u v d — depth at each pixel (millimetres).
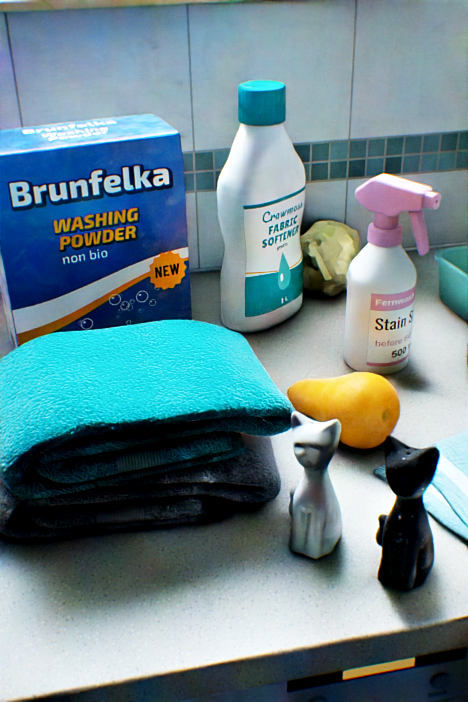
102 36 908
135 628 554
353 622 555
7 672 524
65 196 767
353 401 692
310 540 603
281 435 747
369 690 655
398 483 540
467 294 912
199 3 897
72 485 590
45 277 797
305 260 989
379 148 1041
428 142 1050
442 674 660
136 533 636
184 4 910
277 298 912
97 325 843
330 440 569
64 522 625
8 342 912
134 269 830
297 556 611
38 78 916
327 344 895
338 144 1027
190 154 994
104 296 831
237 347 708
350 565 602
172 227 826
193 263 1067
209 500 637
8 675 522
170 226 824
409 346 842
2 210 751
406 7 961
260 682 545
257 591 581
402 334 816
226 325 924
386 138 1036
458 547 616
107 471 589
